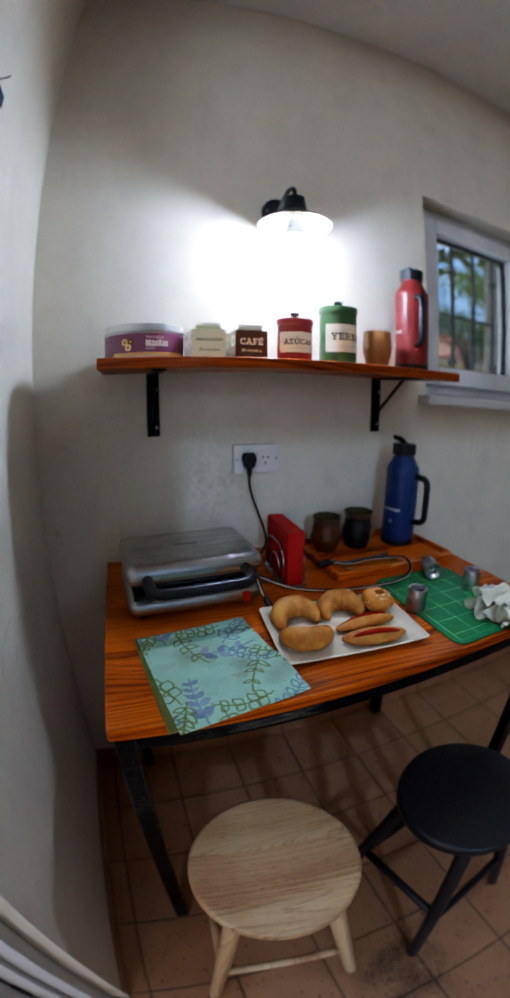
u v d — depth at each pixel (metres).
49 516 0.950
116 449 0.969
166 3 0.637
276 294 0.999
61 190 0.762
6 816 0.356
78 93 0.684
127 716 0.502
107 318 0.887
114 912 0.635
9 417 0.676
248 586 0.740
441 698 1.483
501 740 0.838
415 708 1.443
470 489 1.367
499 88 0.928
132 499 1.010
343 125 0.918
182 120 0.795
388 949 0.549
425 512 1.075
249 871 0.500
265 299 0.993
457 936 0.544
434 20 0.663
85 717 1.095
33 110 0.522
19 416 0.750
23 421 0.783
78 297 0.851
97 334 0.889
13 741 0.469
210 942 0.592
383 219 1.033
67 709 0.878
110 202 0.810
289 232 0.826
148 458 0.999
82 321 0.869
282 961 0.467
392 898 0.695
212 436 1.037
